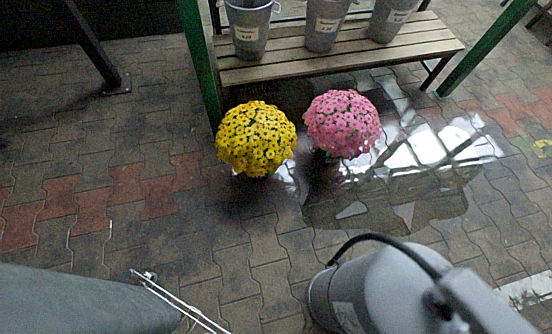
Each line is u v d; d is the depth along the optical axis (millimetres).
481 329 302
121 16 1469
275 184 1167
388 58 1173
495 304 306
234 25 956
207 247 1019
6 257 962
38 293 334
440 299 362
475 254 1065
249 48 1037
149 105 1344
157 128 1278
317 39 1094
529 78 1615
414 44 1246
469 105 1474
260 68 1096
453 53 1265
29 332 259
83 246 996
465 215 1146
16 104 1301
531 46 1778
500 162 1297
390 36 1179
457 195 1192
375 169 1234
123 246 1004
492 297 311
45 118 1270
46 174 1129
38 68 1427
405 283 418
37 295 328
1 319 247
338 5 945
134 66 1475
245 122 865
